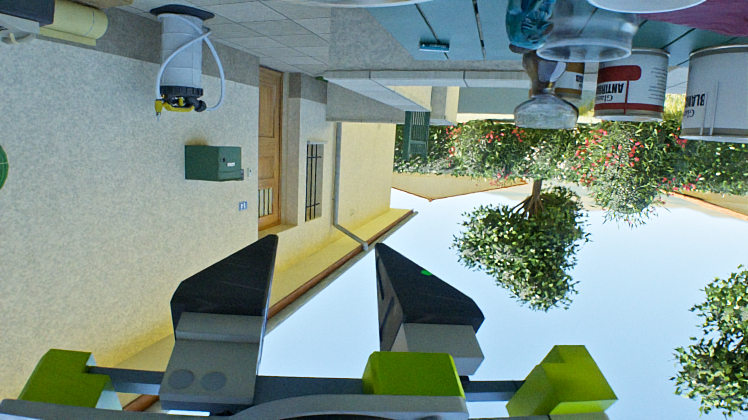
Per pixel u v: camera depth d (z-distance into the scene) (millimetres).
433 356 115
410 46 734
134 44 2649
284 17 2709
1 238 1984
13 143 1993
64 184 2313
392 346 139
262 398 108
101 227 2598
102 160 2550
